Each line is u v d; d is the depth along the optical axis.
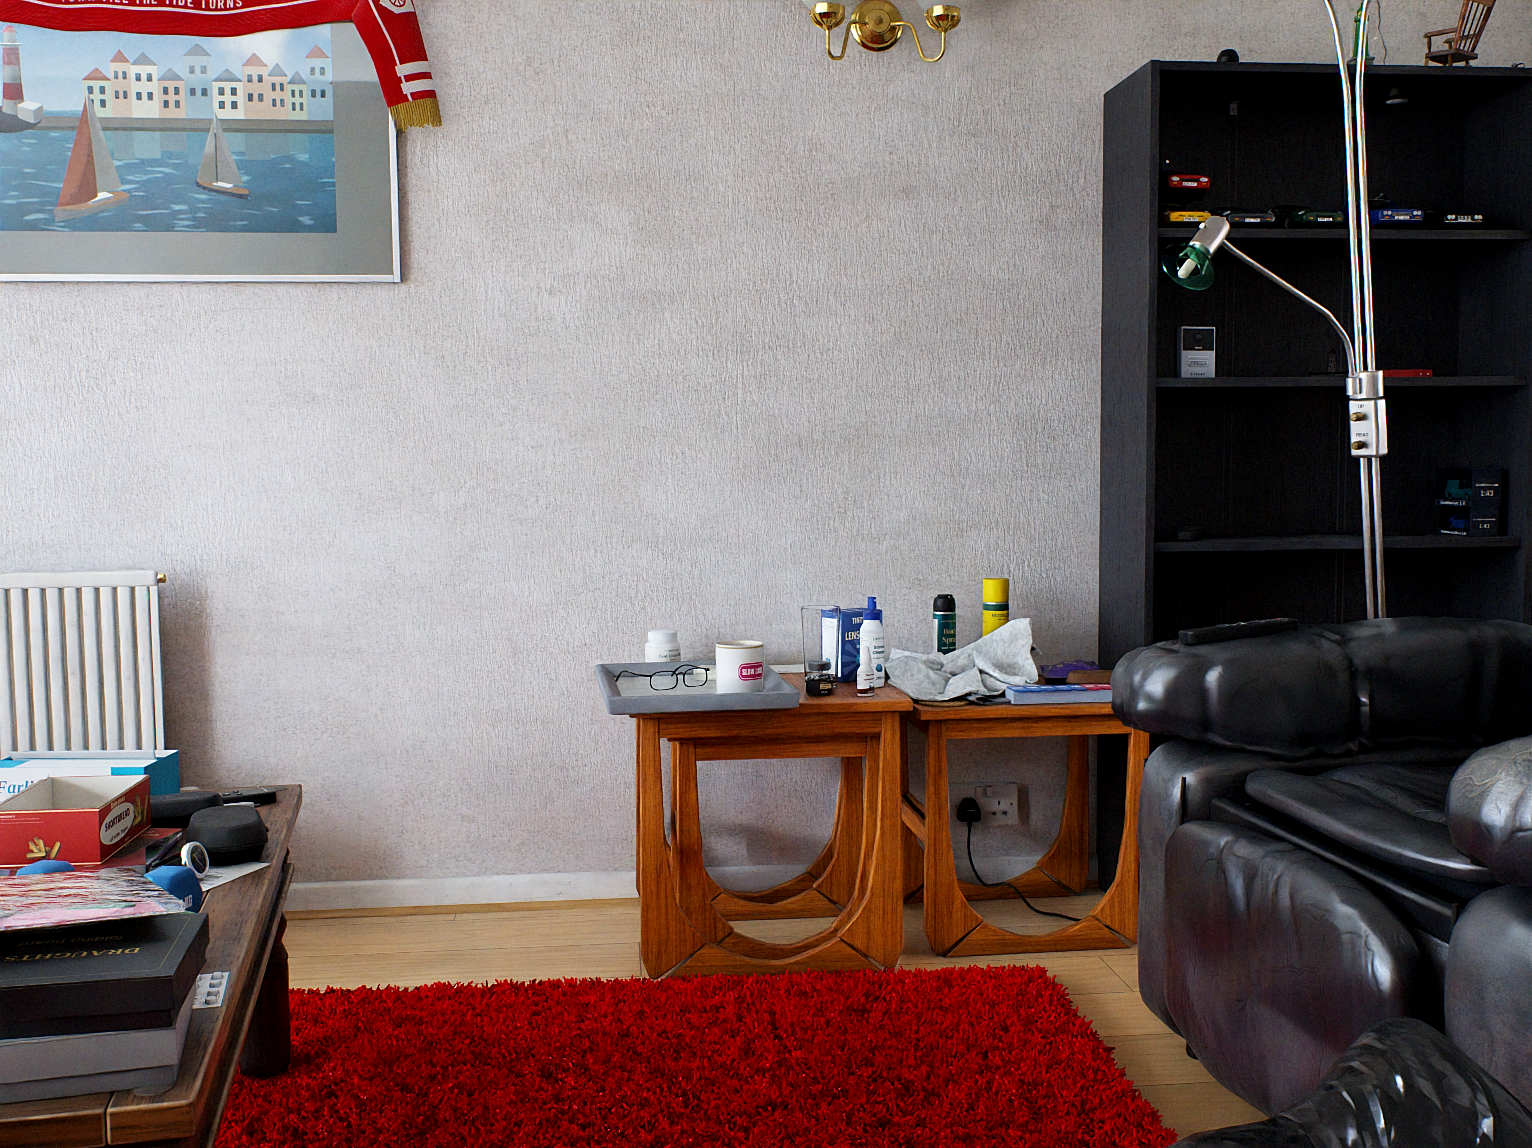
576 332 3.095
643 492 3.136
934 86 3.130
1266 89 3.063
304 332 3.038
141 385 3.014
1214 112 3.179
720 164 3.097
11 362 2.984
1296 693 2.229
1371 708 2.248
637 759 3.110
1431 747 2.297
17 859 1.798
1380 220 2.972
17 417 2.994
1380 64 3.225
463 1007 2.497
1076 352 3.207
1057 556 3.240
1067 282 3.193
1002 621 3.105
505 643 3.132
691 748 2.771
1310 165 3.210
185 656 3.066
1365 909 1.708
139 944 1.279
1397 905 1.742
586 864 3.188
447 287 3.060
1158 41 3.171
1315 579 3.287
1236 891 1.952
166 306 3.006
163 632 3.058
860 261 3.144
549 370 3.095
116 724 2.976
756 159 3.104
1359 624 2.406
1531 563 3.056
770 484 3.162
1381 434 2.681
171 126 2.964
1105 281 3.175
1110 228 3.138
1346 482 3.276
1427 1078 0.599
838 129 3.116
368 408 3.064
